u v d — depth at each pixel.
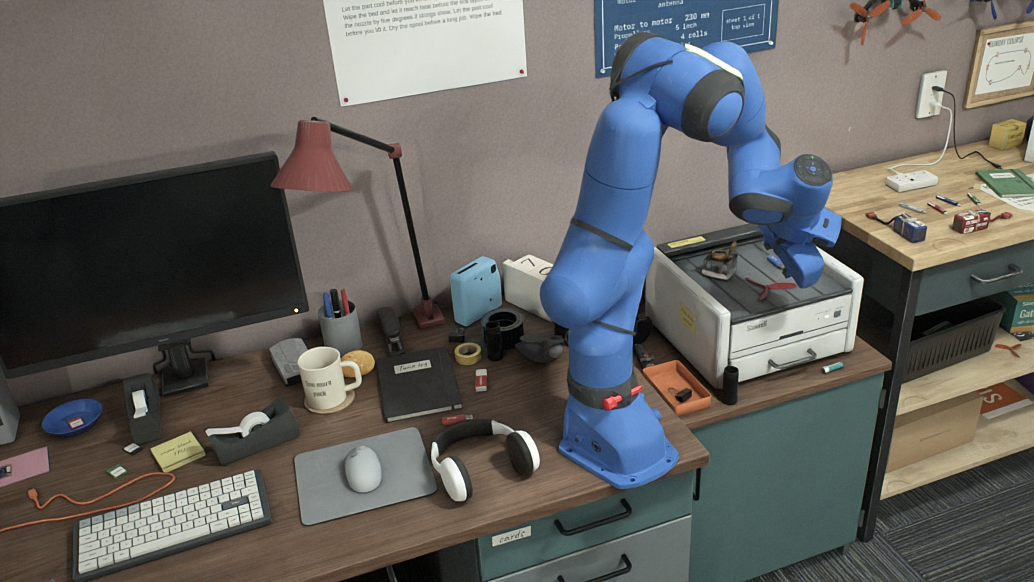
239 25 1.638
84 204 1.484
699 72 1.242
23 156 1.608
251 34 1.652
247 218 1.593
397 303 2.018
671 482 1.595
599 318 1.489
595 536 1.587
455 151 1.902
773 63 2.088
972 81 2.315
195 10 1.600
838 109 2.217
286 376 1.795
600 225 1.334
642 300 2.268
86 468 1.613
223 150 1.728
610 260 1.352
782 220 1.605
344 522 1.455
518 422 1.658
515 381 1.773
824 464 2.052
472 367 1.825
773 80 2.109
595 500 1.503
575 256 1.358
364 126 1.806
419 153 1.875
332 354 1.739
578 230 1.361
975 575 2.202
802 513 2.107
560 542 1.562
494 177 1.962
